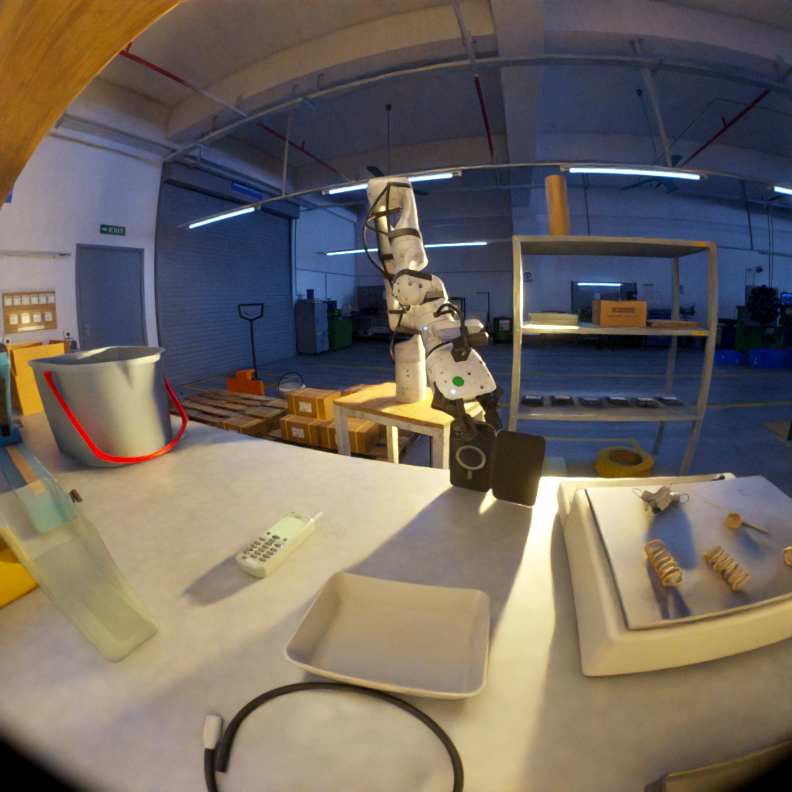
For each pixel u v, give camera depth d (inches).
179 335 159.10
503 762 3.13
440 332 20.93
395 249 27.19
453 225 330.00
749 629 4.00
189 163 138.49
